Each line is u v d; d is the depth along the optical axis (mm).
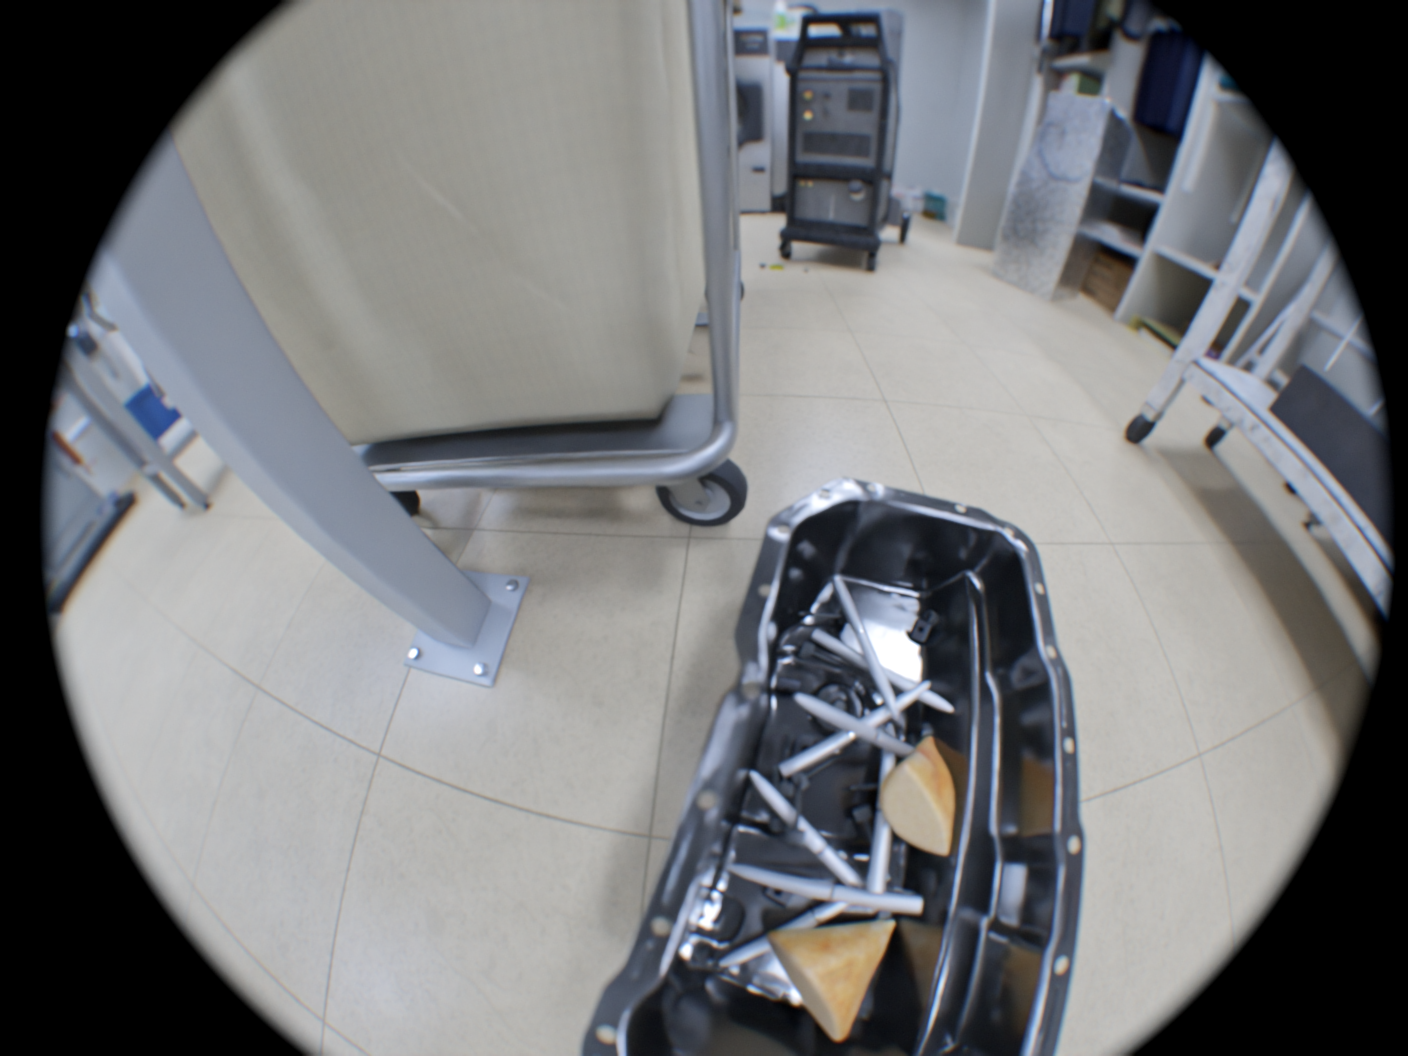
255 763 224
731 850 220
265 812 192
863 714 289
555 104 121
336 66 69
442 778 257
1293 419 207
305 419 159
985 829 174
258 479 141
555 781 264
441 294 202
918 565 327
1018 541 258
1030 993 74
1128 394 646
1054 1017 58
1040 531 401
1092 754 229
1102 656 287
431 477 292
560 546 427
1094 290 1263
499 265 191
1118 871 154
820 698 297
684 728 295
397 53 77
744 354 711
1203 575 320
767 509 448
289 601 377
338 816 214
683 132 210
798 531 288
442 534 449
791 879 190
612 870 219
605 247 189
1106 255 1216
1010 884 138
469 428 312
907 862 198
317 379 247
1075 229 866
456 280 195
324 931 135
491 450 330
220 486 629
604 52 102
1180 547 357
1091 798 204
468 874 205
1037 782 159
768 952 168
